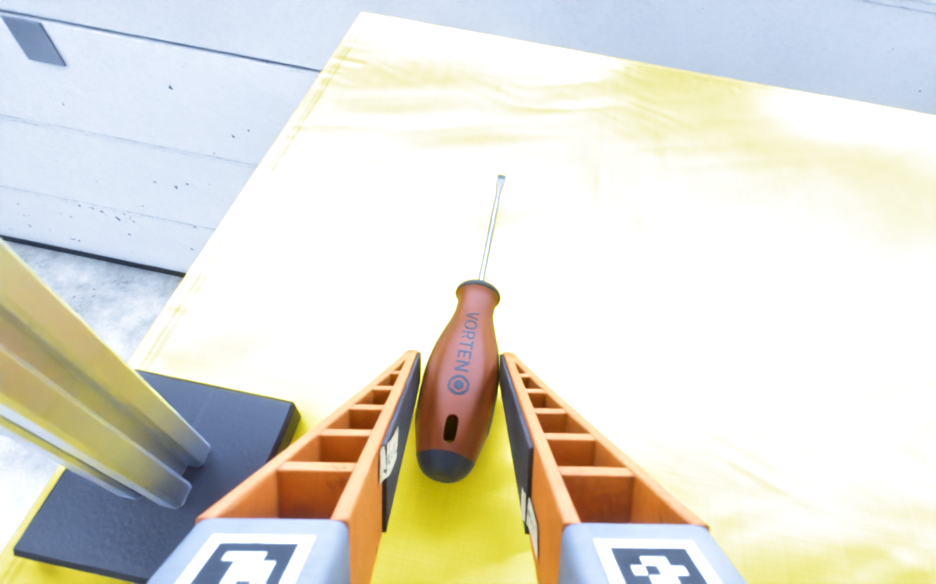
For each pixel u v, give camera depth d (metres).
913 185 0.291
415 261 0.227
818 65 0.579
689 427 0.192
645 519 0.087
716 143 0.298
